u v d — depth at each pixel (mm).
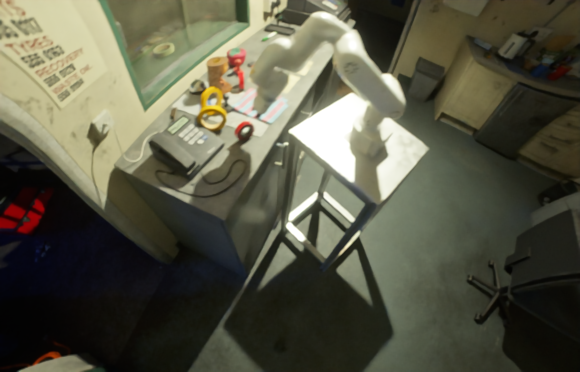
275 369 1289
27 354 1164
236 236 967
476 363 1293
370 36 3548
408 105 2619
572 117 1737
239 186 807
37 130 502
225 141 903
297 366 1305
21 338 1200
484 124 2217
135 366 1200
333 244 1722
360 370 1299
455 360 1310
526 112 1841
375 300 1532
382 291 1565
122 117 794
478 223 1877
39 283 1367
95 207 872
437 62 2457
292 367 1300
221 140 872
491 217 1918
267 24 1472
